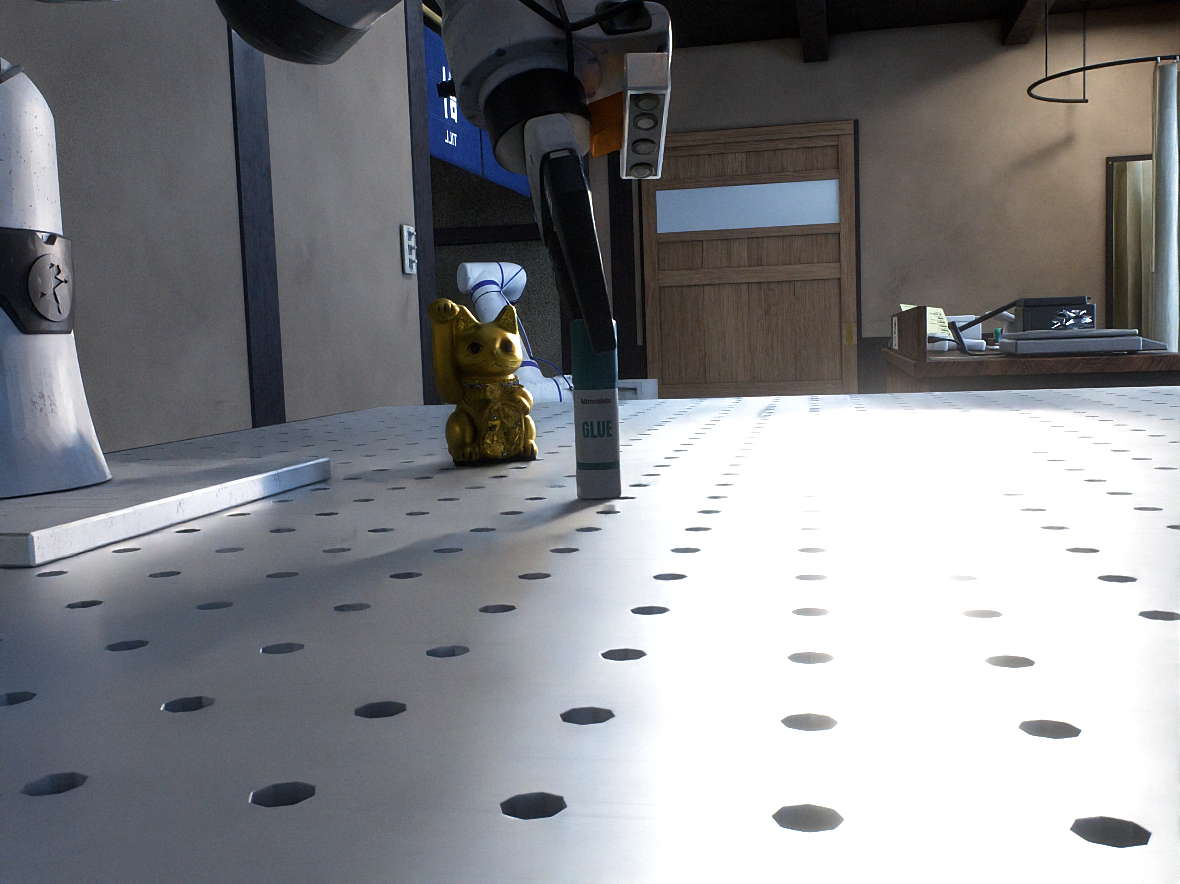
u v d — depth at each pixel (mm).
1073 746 231
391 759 238
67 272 635
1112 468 667
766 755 232
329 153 2466
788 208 5857
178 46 1906
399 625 352
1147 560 408
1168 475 629
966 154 5673
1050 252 5633
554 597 383
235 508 632
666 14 657
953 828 195
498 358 817
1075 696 262
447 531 528
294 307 2296
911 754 230
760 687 277
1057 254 5627
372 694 283
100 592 418
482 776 227
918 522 505
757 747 237
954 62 5645
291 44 658
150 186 1822
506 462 826
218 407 2010
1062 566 403
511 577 418
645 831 198
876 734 242
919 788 213
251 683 296
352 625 354
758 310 5935
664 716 258
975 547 443
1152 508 524
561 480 706
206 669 311
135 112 1787
